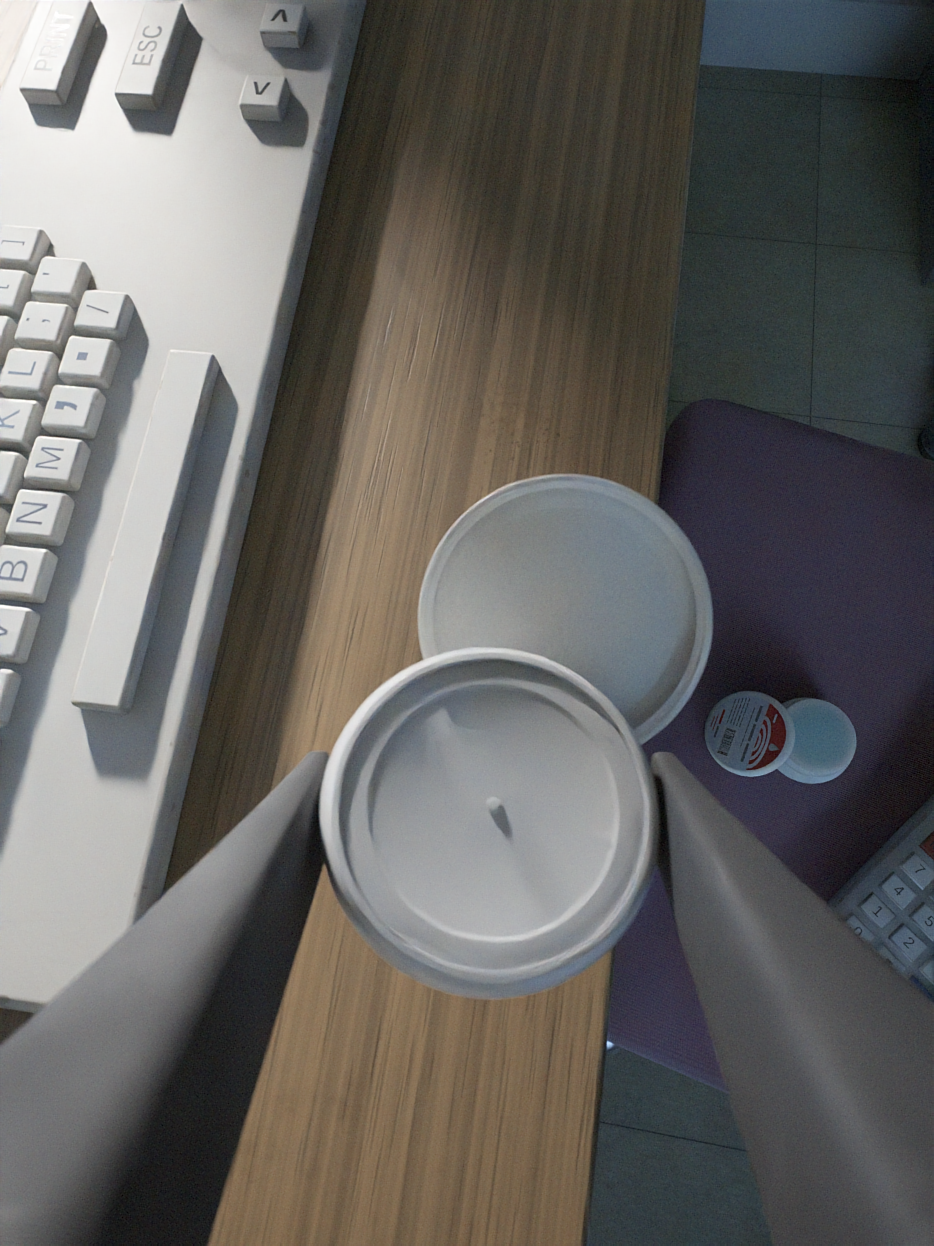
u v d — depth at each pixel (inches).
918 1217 2.07
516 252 11.21
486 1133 7.85
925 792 18.70
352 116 12.16
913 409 42.75
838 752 18.09
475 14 12.72
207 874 3.68
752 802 18.70
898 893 17.24
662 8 12.57
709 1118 32.90
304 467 10.29
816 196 47.51
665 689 5.57
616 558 5.53
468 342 10.77
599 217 11.33
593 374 10.52
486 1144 7.82
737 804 18.69
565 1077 7.97
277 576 9.83
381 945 4.24
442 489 10.09
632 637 5.56
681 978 17.61
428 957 4.23
